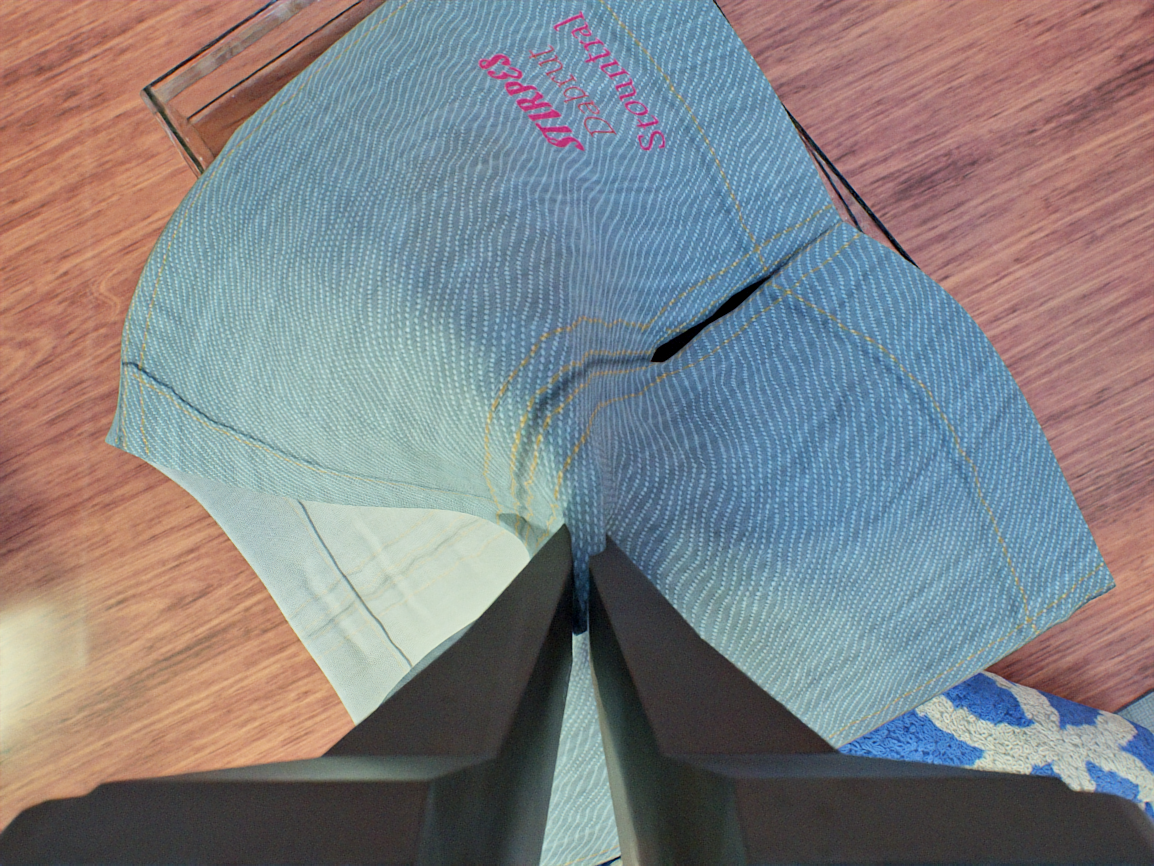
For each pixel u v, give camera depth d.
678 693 0.079
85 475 0.234
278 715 0.240
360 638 0.236
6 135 0.227
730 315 0.167
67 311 0.230
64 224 0.229
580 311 0.132
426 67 0.172
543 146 0.158
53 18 0.225
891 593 0.161
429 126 0.158
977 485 0.164
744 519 0.139
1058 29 0.233
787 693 0.162
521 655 0.086
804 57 0.232
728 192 0.175
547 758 0.099
